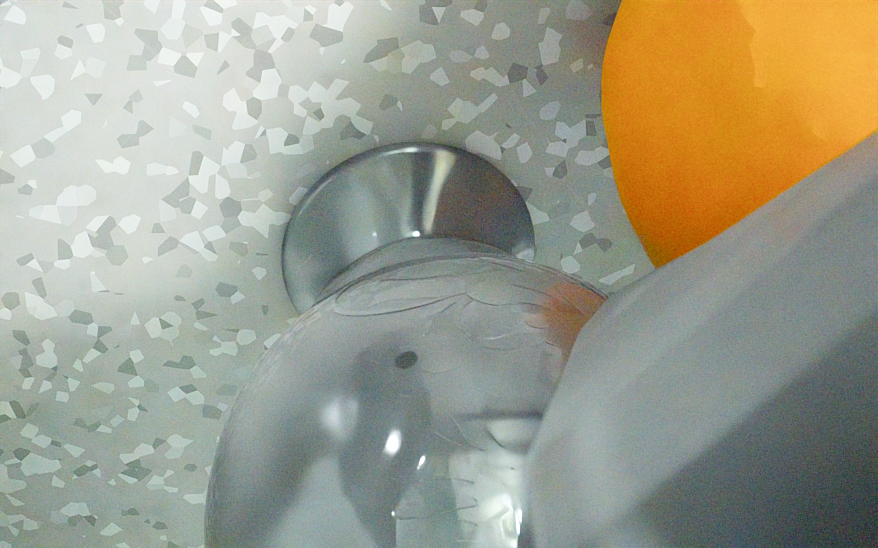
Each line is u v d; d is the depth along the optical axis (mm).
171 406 175
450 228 158
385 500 102
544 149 162
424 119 157
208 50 148
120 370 170
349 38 150
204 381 173
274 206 161
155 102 151
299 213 159
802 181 58
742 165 118
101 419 174
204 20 146
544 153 162
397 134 158
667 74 123
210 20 146
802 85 113
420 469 103
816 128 113
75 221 158
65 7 143
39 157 152
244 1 146
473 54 154
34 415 172
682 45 121
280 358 120
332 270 160
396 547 100
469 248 141
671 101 123
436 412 106
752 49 115
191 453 180
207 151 155
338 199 158
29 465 177
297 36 149
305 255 161
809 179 55
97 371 170
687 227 127
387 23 150
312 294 164
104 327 166
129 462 179
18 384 169
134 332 168
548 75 156
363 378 110
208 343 170
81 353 168
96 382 171
